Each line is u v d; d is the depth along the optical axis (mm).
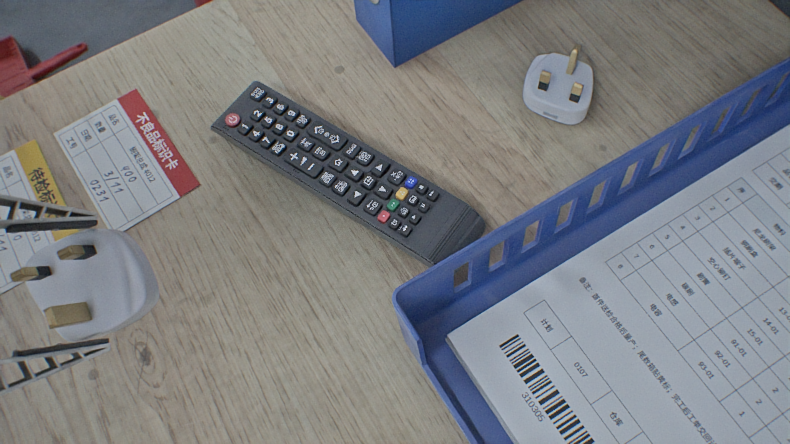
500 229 382
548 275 423
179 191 476
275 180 478
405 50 505
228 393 414
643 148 402
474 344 406
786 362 393
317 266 448
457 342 407
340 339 426
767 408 383
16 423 413
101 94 517
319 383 415
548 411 387
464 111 495
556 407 388
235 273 448
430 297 400
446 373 410
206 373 420
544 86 475
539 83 475
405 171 450
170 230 464
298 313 434
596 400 389
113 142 497
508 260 423
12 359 265
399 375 414
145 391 417
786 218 432
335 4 545
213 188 477
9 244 465
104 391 419
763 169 448
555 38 520
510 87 503
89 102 515
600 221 448
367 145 460
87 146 496
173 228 465
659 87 496
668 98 492
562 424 384
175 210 471
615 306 412
